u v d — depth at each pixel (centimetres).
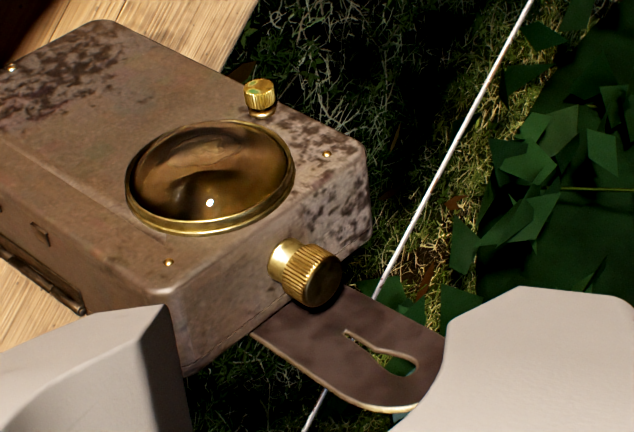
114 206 26.2
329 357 25.7
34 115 29.4
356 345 25.9
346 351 25.7
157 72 30.4
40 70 31.1
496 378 12.2
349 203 27.1
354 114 178.2
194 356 25.2
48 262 27.3
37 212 26.3
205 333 25.2
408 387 24.8
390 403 24.5
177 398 17.7
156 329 16.8
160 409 16.3
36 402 13.3
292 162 26.5
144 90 29.8
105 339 15.6
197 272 24.2
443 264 207.4
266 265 25.7
